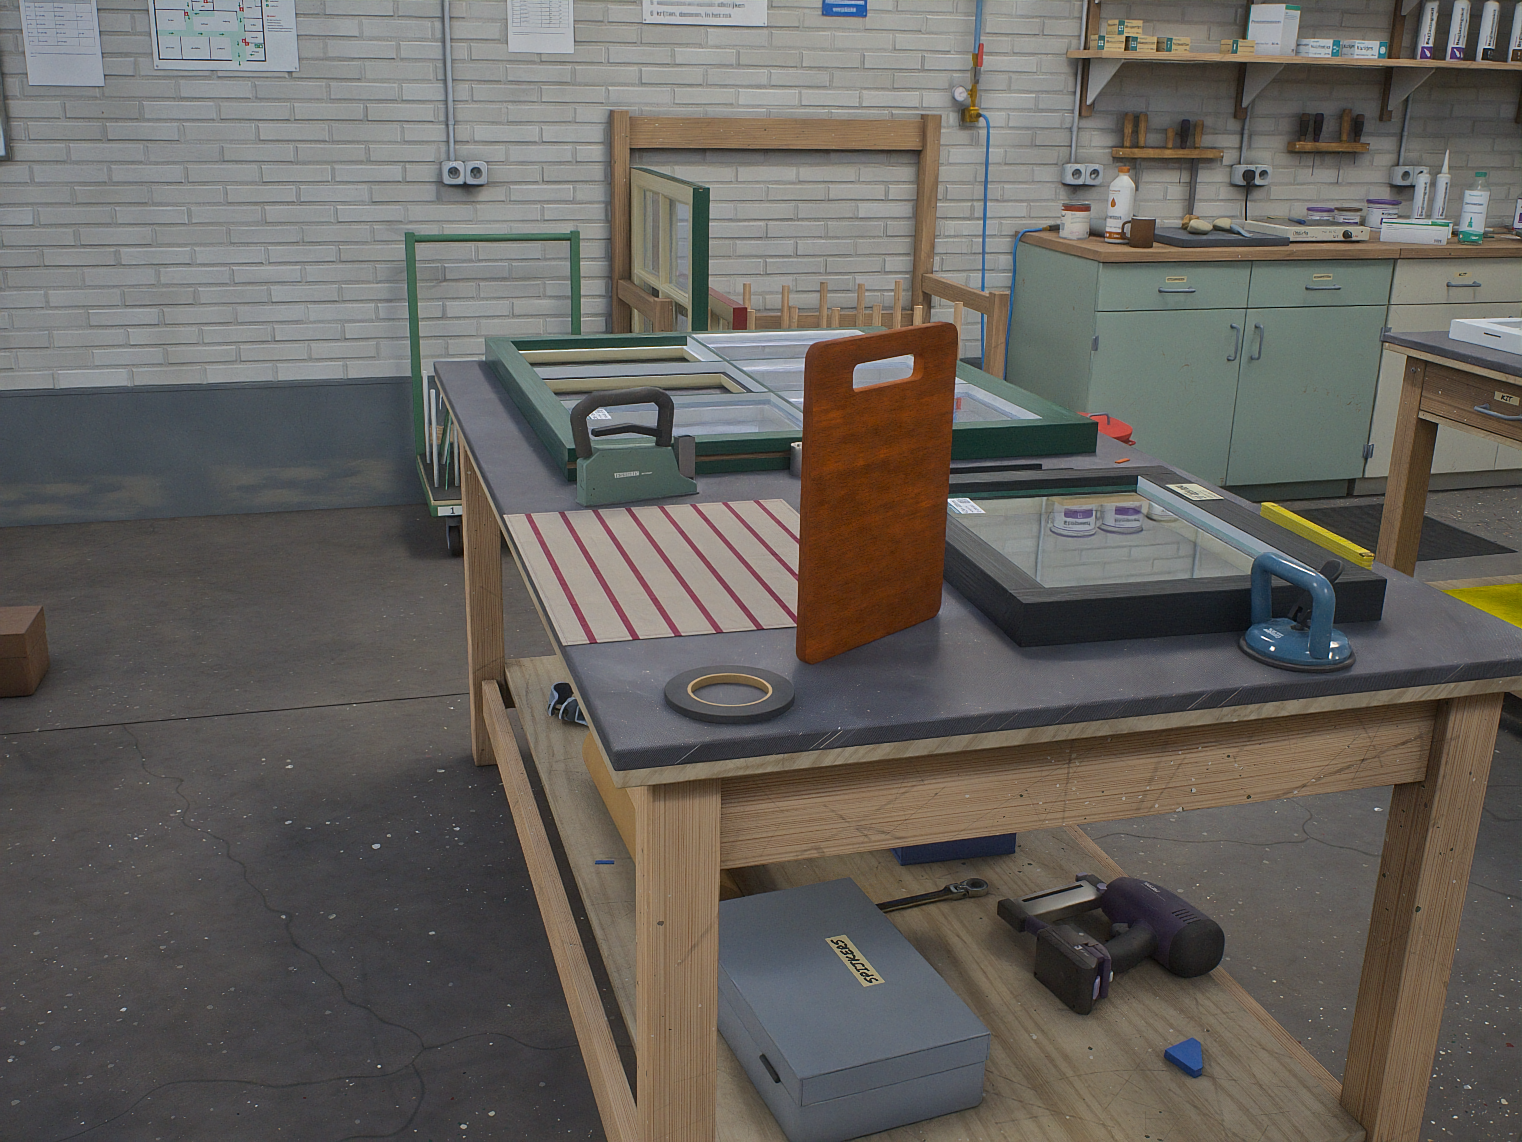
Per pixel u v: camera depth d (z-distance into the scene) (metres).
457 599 4.280
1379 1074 1.827
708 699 1.467
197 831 2.968
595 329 5.182
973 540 1.811
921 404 1.588
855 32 5.117
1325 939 2.679
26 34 4.440
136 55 4.542
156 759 3.268
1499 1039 2.406
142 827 2.979
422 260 4.955
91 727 3.416
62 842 2.915
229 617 4.105
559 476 2.245
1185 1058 1.968
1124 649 1.617
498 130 4.894
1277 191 5.739
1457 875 1.748
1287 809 3.154
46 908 2.688
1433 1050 1.827
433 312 5.014
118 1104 2.190
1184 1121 1.867
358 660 3.831
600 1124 2.173
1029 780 1.563
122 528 4.855
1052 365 5.293
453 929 2.653
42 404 4.766
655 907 1.463
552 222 5.034
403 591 4.335
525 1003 2.449
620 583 1.785
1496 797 3.225
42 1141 2.111
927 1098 1.845
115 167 4.618
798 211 5.251
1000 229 5.480
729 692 1.484
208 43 4.580
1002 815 1.567
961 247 5.457
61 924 2.640
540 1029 2.384
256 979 2.496
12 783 3.146
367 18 4.687
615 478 2.102
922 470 1.616
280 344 4.914
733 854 1.492
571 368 2.801
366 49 4.711
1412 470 3.711
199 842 2.927
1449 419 3.565
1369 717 1.664
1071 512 1.985
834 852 1.524
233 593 4.289
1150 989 2.137
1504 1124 2.209
